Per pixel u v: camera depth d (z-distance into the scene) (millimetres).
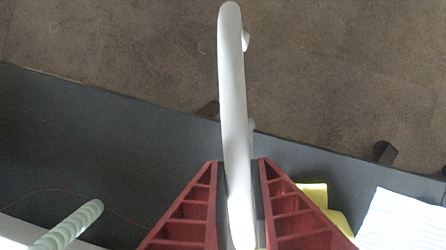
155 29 1312
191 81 1315
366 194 568
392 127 1288
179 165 580
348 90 1289
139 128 580
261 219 113
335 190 570
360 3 1271
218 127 574
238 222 138
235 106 130
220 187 128
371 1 1269
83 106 583
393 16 1267
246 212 136
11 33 1340
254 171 135
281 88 1301
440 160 1284
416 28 1265
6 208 600
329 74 1290
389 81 1280
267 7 1289
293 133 1307
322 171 570
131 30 1317
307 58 1291
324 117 1299
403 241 565
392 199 565
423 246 566
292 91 1300
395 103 1283
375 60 1279
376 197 566
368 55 1279
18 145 592
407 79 1276
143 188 585
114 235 592
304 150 569
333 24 1280
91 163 587
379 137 1292
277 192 127
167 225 111
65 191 592
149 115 579
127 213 589
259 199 121
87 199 591
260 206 118
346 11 1275
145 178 584
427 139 1283
